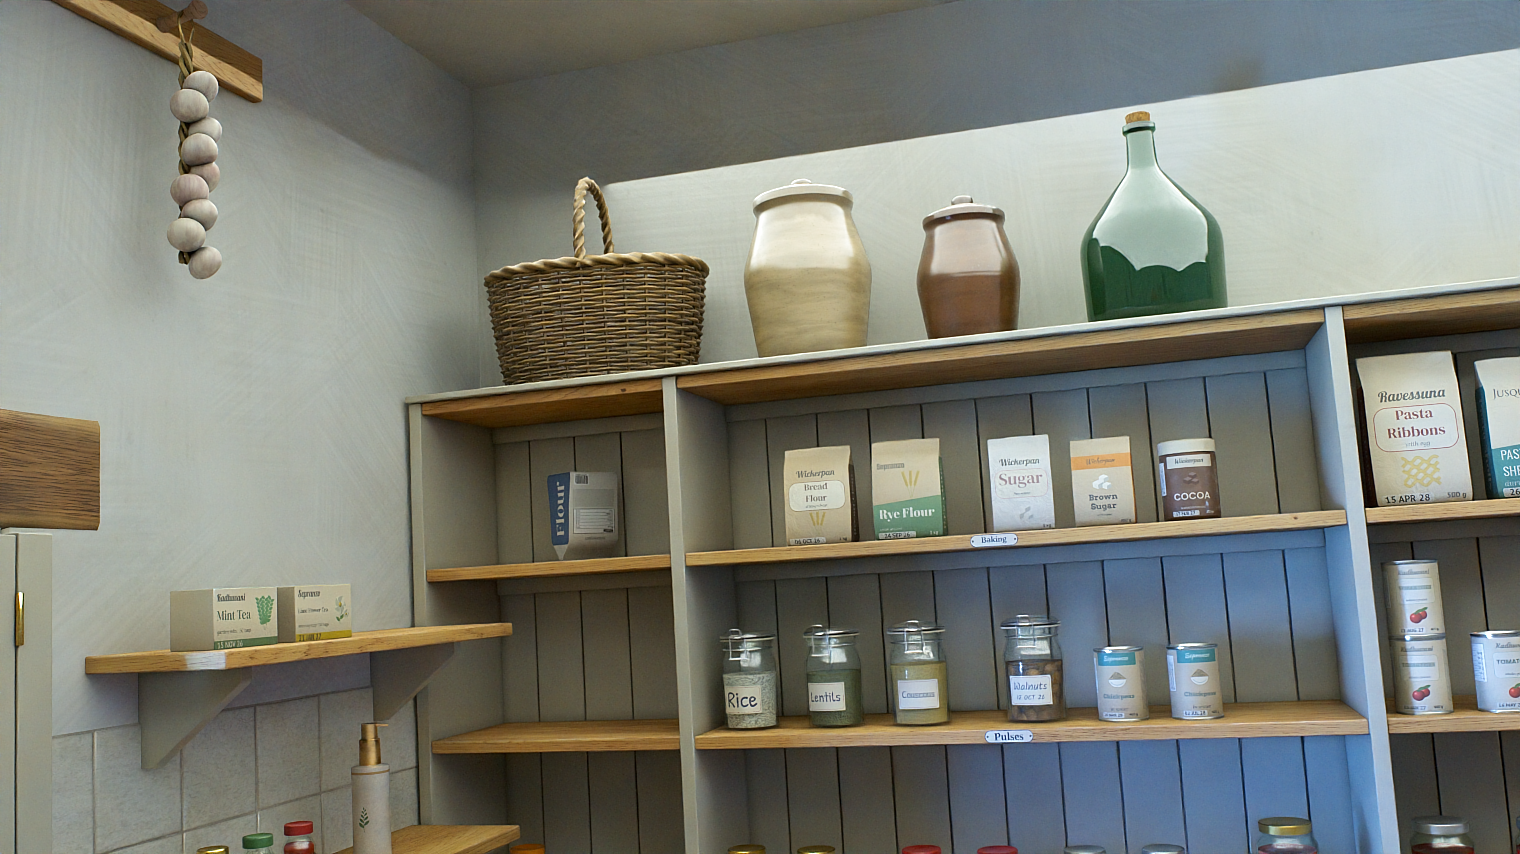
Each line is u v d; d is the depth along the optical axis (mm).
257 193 1976
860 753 2296
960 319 2101
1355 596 1841
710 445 2323
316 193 2124
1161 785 2144
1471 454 2056
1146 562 2186
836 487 2123
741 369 2145
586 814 2436
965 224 2124
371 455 2212
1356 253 2150
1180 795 2134
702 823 2108
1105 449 2012
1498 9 2121
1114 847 2156
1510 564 2024
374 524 2202
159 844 1656
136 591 1665
